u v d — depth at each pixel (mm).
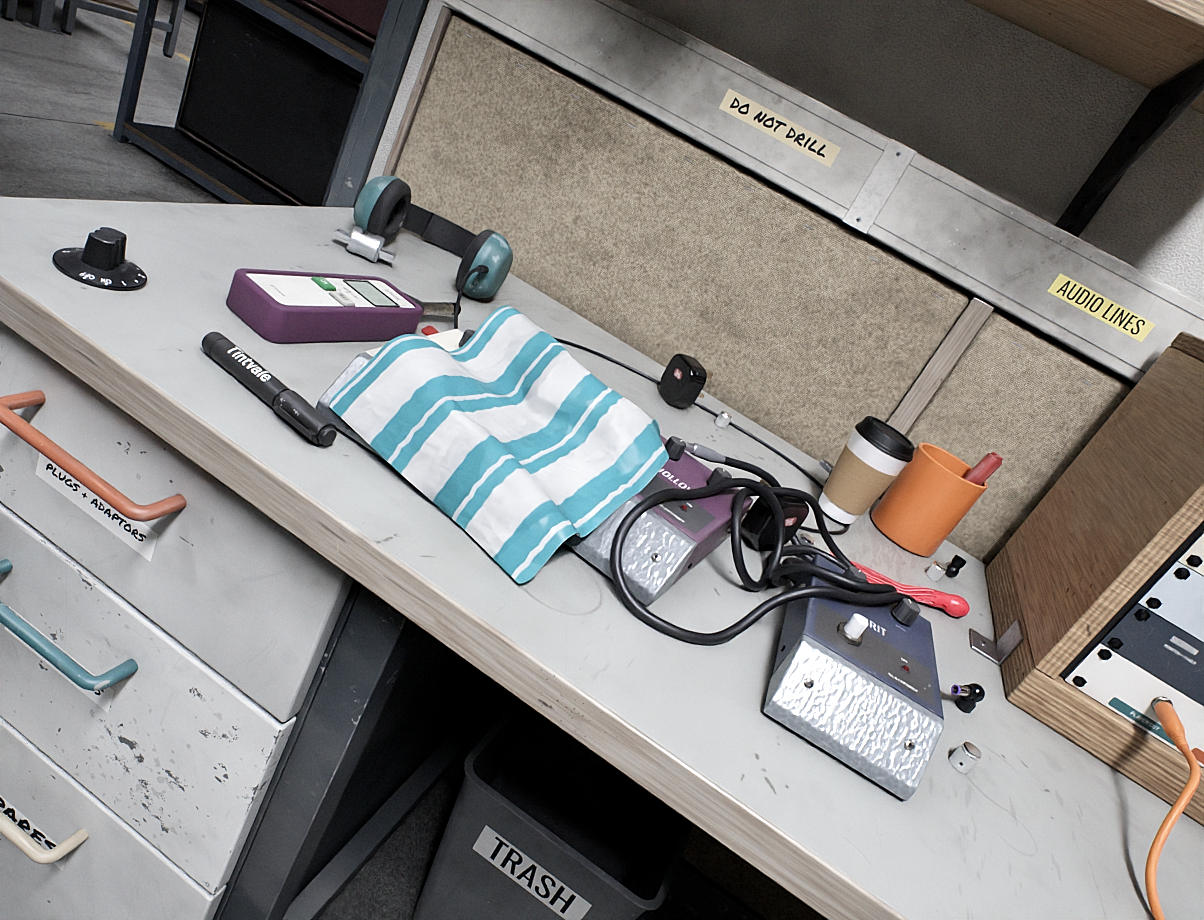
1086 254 881
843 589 597
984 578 947
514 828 943
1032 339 928
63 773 711
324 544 507
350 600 566
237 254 759
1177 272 898
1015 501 978
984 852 510
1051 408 939
